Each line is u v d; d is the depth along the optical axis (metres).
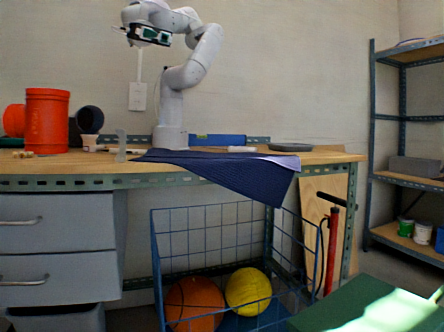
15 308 0.518
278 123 1.319
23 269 0.382
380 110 1.700
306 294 0.968
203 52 0.756
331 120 1.487
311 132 1.419
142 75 1.016
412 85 1.726
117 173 0.475
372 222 1.700
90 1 0.905
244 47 1.222
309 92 1.407
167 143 0.763
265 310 0.993
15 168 0.371
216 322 0.785
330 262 0.990
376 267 1.396
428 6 1.568
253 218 1.266
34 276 0.391
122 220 0.659
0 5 0.743
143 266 1.025
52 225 0.412
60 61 0.868
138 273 1.015
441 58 1.485
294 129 1.366
